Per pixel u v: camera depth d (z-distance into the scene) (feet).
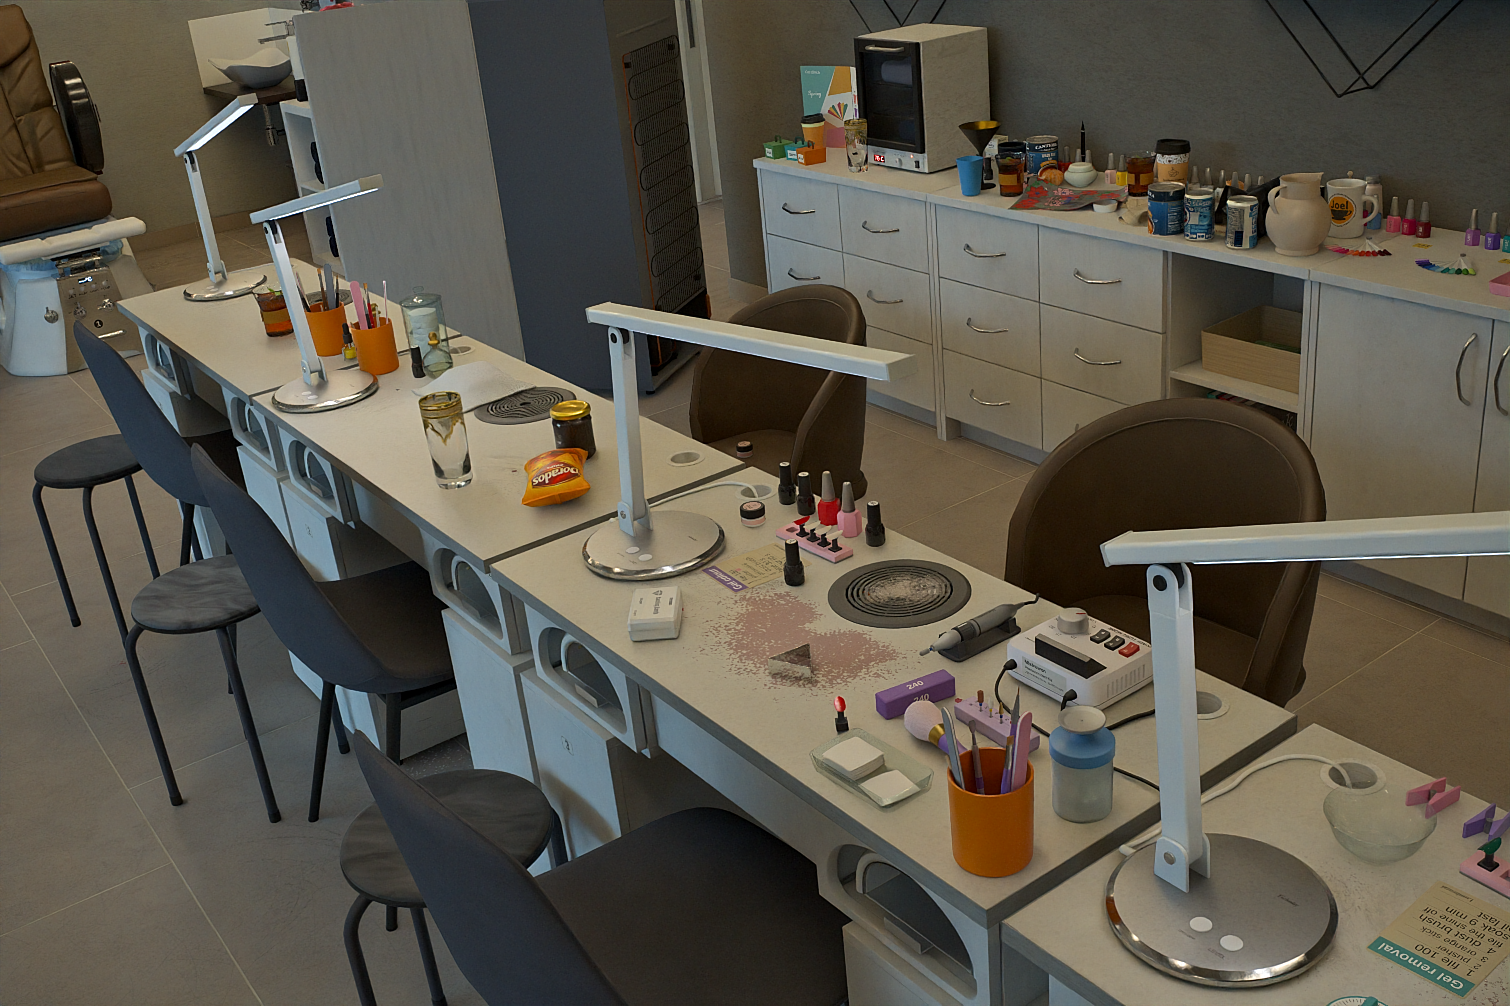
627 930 6.362
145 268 24.568
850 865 5.764
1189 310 12.164
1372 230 11.456
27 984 8.666
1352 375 10.746
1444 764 9.334
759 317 11.247
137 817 10.144
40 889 9.495
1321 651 10.669
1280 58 12.063
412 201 15.862
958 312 14.027
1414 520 3.584
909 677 5.975
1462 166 11.095
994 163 14.478
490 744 8.272
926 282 14.262
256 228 26.470
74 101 21.634
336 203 15.584
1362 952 4.351
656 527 7.329
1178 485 8.098
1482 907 4.462
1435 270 10.395
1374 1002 3.982
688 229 17.143
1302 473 7.333
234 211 26.500
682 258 16.845
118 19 24.460
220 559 10.214
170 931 9.006
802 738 5.653
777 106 17.727
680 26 23.647
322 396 9.585
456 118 15.720
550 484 7.694
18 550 14.476
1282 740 5.468
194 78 25.446
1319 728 5.391
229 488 7.859
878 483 14.026
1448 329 10.009
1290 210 10.859
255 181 26.568
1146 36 13.077
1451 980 4.206
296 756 10.669
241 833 9.871
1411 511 10.700
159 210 25.730
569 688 7.254
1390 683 10.214
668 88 16.396
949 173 14.437
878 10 15.770
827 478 7.225
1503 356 9.639
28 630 12.877
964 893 4.766
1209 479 7.977
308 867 9.472
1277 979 4.248
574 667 7.385
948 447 14.644
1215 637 7.887
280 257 9.616
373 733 10.257
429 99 15.551
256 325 11.434
